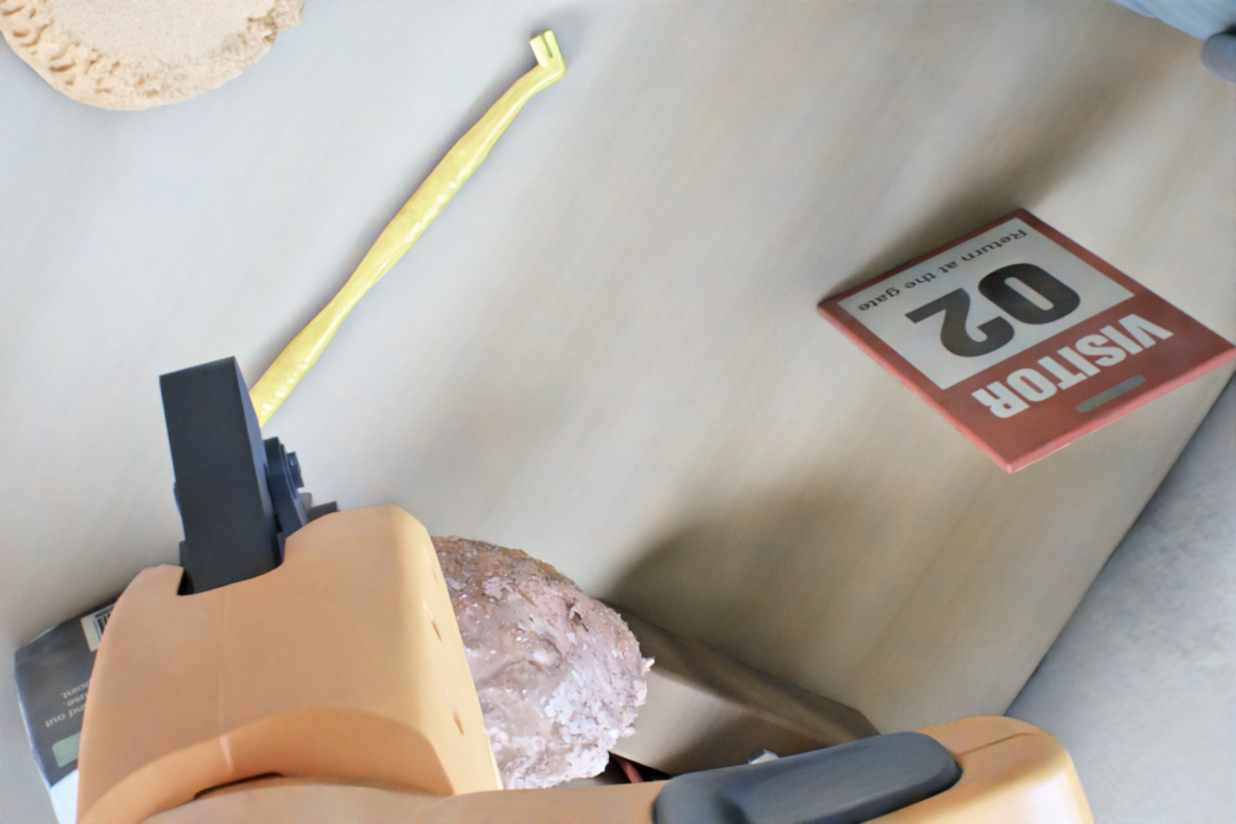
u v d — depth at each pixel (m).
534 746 0.393
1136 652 0.579
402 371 0.493
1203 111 0.542
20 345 0.458
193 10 0.427
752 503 0.541
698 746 0.515
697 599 0.547
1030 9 0.512
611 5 0.475
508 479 0.514
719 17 0.485
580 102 0.482
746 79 0.494
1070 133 0.531
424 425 0.500
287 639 0.271
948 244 0.529
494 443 0.509
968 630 0.583
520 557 0.413
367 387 0.491
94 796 0.253
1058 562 0.585
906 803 0.213
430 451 0.504
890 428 0.547
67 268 0.455
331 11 0.453
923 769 0.219
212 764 0.252
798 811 0.218
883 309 0.513
